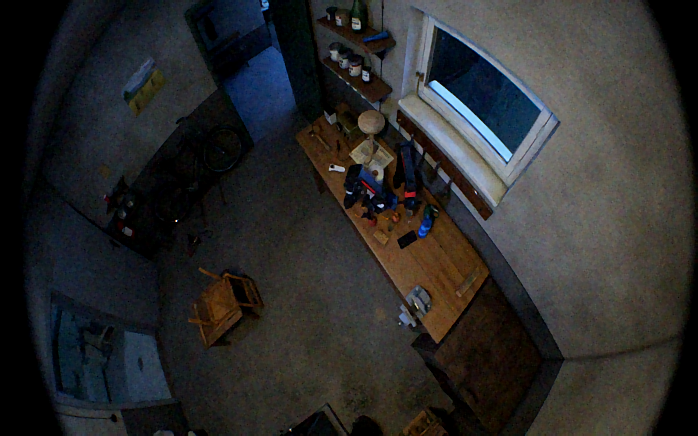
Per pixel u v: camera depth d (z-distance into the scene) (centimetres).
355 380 192.1
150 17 86.4
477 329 125.9
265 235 254.2
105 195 130.1
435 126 123.3
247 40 393.0
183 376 186.1
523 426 80.3
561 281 77.2
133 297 167.9
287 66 257.5
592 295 56.9
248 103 357.0
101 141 101.6
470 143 116.6
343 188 168.5
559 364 87.6
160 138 179.6
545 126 66.0
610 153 33.1
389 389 186.8
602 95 28.3
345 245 244.6
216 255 247.4
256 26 383.6
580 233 58.2
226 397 182.1
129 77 102.9
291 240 250.0
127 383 161.9
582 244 58.4
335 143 185.9
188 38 139.3
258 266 240.1
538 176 71.9
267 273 236.6
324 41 170.7
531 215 84.7
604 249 46.0
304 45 181.1
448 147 117.0
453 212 148.6
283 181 281.5
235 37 358.2
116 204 154.1
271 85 370.9
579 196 53.8
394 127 159.7
